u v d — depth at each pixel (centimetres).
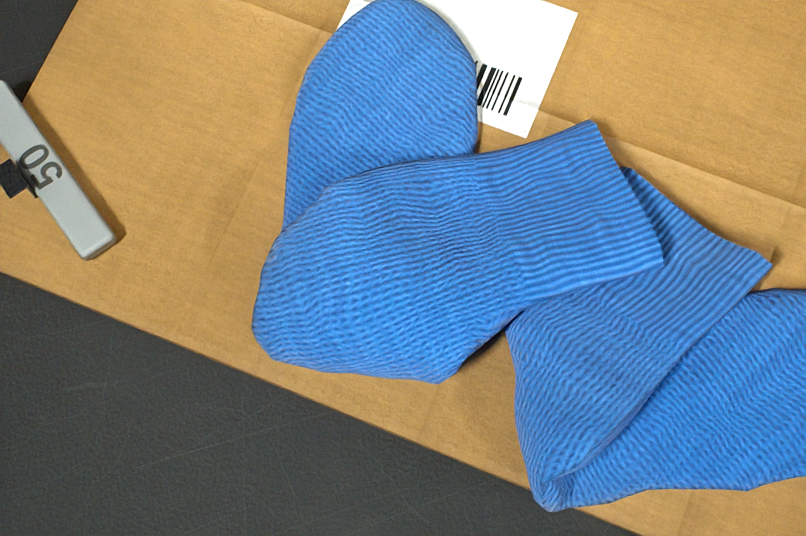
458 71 41.8
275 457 39.3
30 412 39.9
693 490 38.4
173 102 42.6
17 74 43.5
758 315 39.2
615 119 42.1
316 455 39.3
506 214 39.5
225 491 39.0
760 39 42.9
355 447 39.4
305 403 39.8
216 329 40.1
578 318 37.8
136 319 40.3
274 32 43.3
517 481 38.5
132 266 40.8
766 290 39.9
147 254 41.0
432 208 39.3
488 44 43.0
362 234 38.1
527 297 37.8
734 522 38.1
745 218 41.0
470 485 39.0
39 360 40.4
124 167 41.9
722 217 41.0
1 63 43.6
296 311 37.6
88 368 40.3
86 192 41.6
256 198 41.5
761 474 37.8
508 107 42.3
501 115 42.2
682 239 39.7
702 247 39.5
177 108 42.5
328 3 43.6
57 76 42.9
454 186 39.9
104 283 40.7
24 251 41.1
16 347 40.5
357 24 42.4
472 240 38.7
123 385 40.1
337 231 38.2
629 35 43.1
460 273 37.7
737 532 38.0
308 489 39.0
